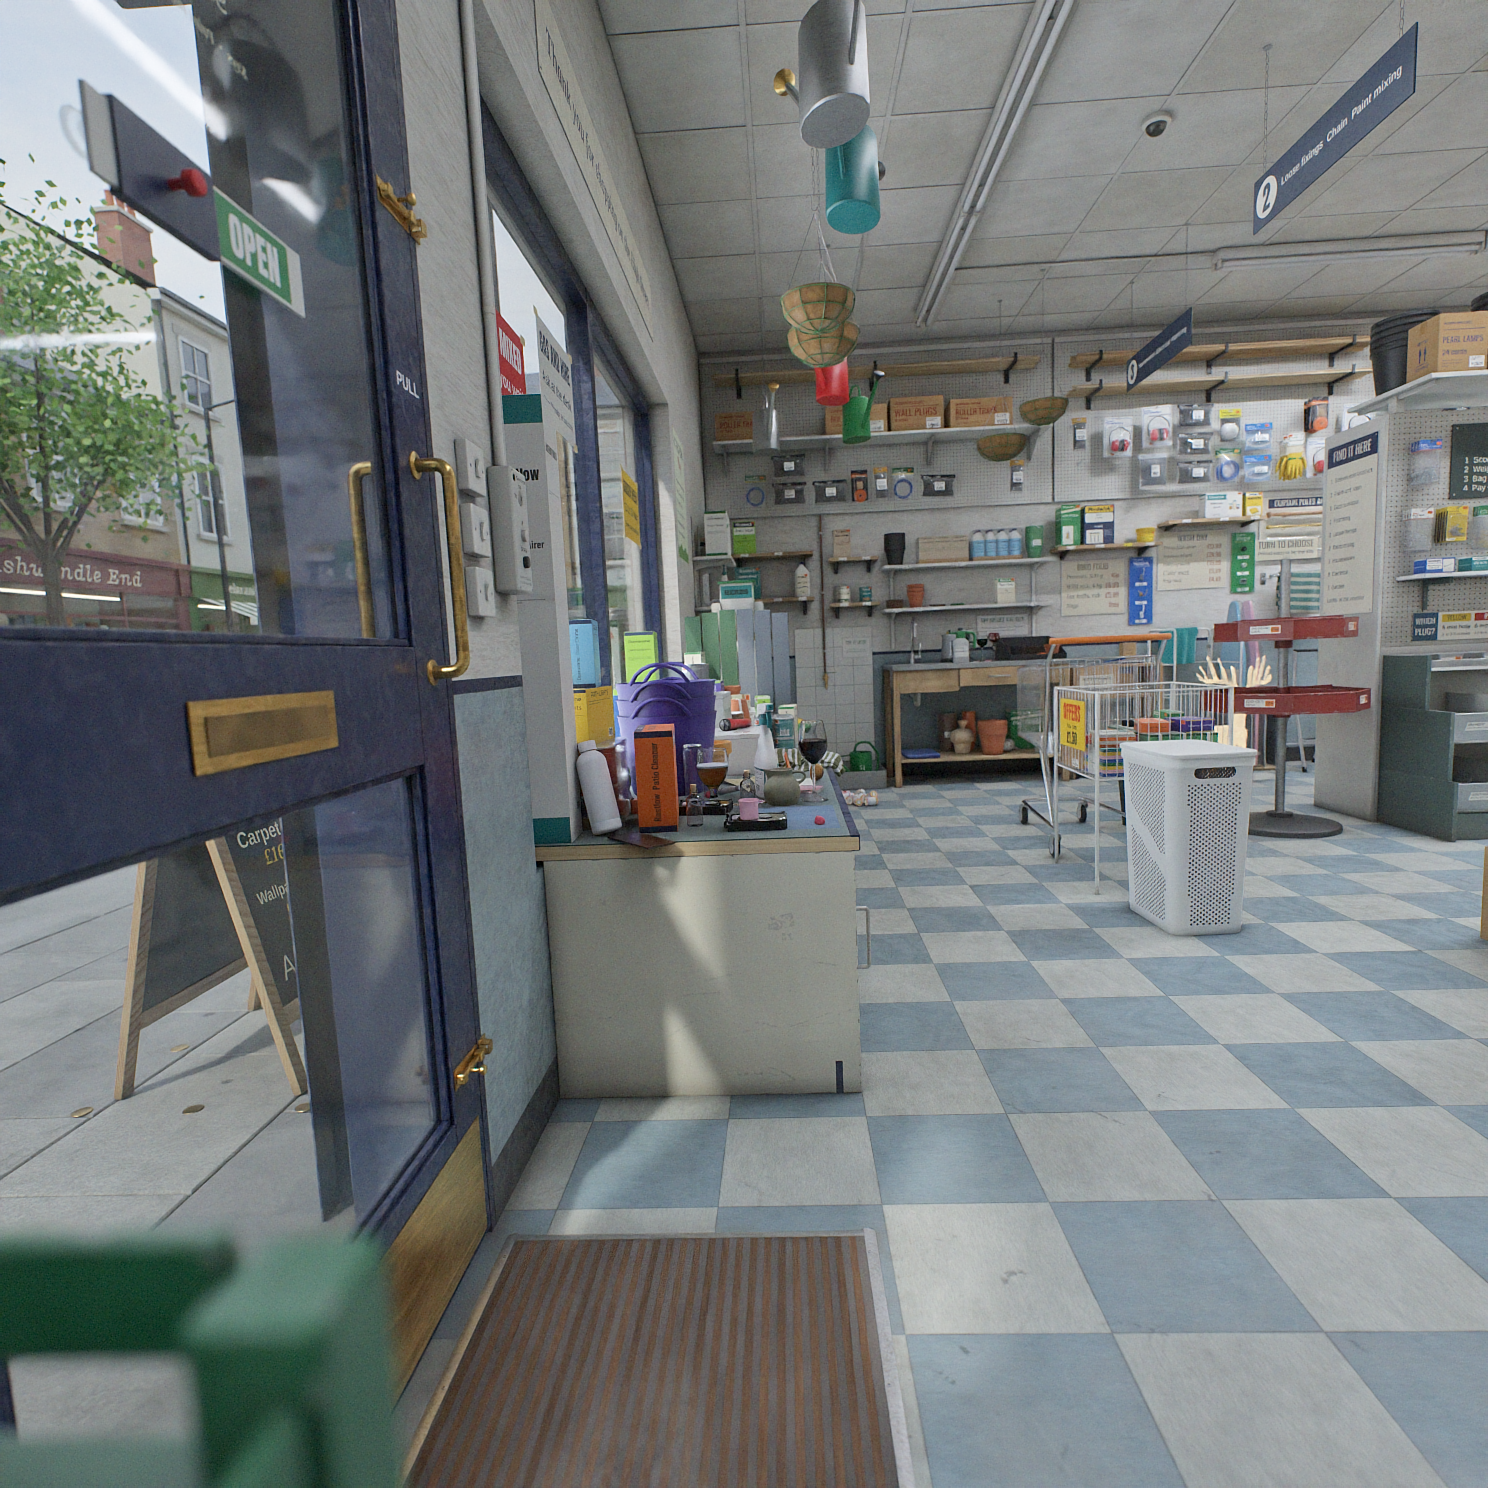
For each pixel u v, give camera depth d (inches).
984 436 251.42
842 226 115.20
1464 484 168.15
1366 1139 66.99
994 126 145.95
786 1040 77.02
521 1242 59.00
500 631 67.16
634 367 156.58
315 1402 5.61
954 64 133.88
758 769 95.40
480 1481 41.93
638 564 183.66
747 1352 48.88
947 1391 46.00
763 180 163.98
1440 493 168.85
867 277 208.89
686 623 180.08
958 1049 84.74
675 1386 46.82
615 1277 55.30
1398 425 167.75
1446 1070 76.81
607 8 119.29
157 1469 6.34
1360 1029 85.32
